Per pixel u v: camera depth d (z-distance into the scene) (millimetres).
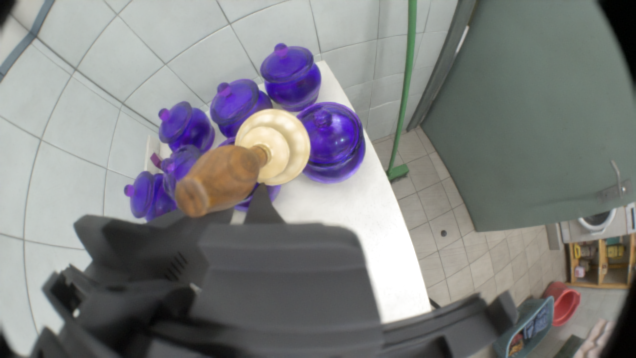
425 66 654
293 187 375
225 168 62
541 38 158
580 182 174
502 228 676
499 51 361
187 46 348
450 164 1033
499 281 785
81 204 216
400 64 626
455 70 648
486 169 717
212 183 54
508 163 552
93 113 272
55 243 127
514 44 279
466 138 796
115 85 318
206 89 501
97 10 124
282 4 336
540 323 369
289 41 447
